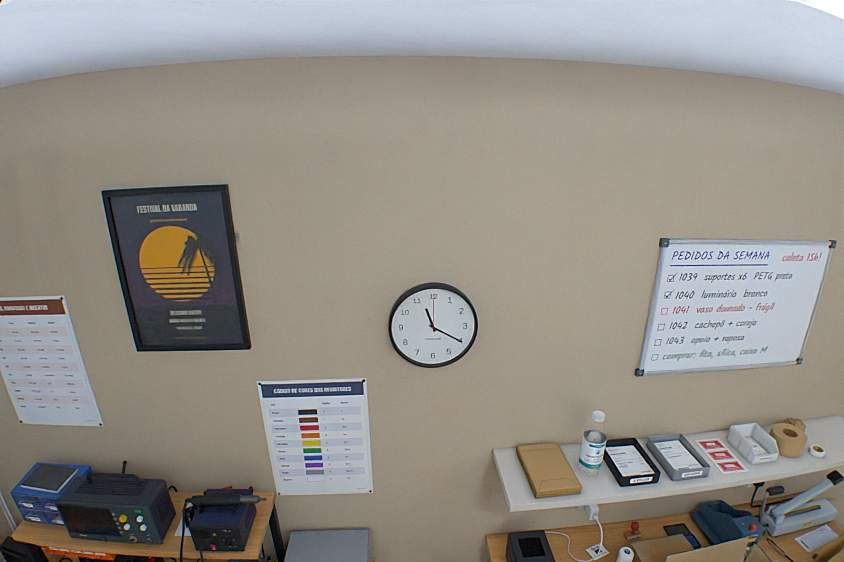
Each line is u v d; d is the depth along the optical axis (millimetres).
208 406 1294
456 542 1561
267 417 1314
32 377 1218
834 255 1263
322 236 1139
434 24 698
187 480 1388
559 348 1304
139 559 1443
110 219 1065
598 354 1321
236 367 1255
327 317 1219
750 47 713
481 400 1350
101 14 515
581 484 1260
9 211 1049
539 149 1099
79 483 1172
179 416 1300
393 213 1131
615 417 1410
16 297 1128
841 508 1732
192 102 1003
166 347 1199
